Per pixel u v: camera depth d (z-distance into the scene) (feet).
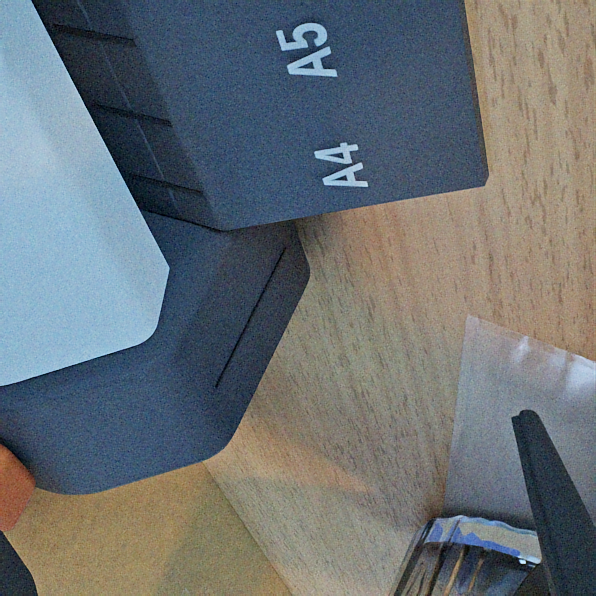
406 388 1.086
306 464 1.365
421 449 1.188
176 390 0.798
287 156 0.727
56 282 0.689
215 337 0.813
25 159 0.606
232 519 1.637
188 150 0.718
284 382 1.194
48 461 0.834
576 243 0.790
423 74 0.676
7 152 0.599
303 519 1.544
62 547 1.281
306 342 1.096
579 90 0.666
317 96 0.686
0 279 0.676
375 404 1.145
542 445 0.479
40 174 0.618
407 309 0.964
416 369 1.046
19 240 0.654
